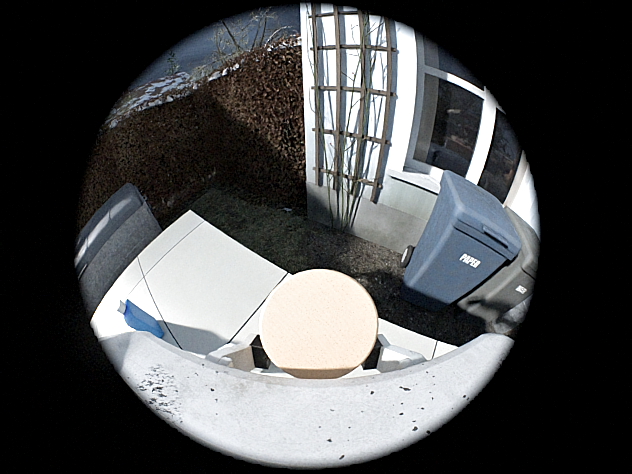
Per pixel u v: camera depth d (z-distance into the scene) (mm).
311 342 70
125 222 622
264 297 426
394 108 709
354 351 67
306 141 1185
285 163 1497
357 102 800
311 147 1202
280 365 65
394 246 1375
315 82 774
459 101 485
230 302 412
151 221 804
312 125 1067
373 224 1362
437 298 825
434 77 480
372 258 1361
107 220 490
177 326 340
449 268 642
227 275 474
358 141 966
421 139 858
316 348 68
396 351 65
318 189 1437
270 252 1443
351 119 903
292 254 1422
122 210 580
